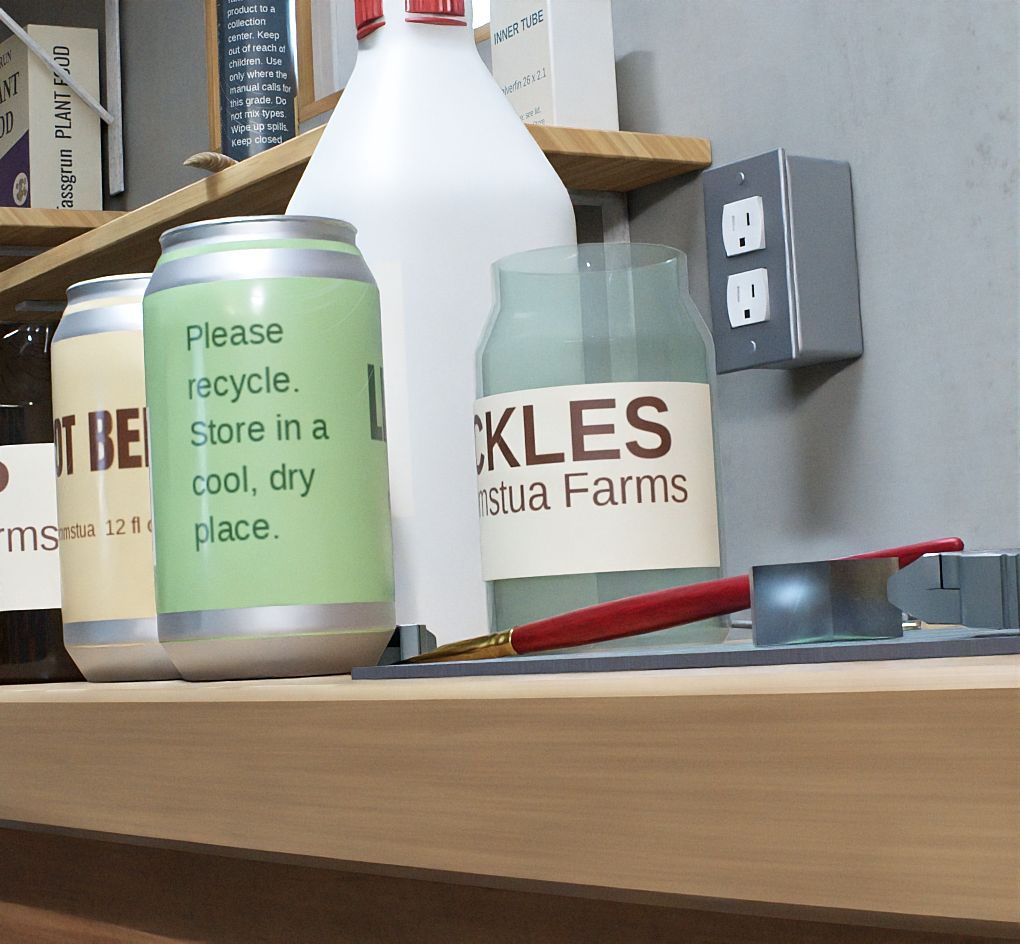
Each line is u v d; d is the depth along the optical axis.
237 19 1.620
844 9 1.305
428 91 0.856
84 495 0.720
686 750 0.385
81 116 2.121
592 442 0.709
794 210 1.277
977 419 1.223
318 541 0.631
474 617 0.827
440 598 0.822
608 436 0.709
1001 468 1.209
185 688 0.552
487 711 0.435
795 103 1.342
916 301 1.261
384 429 0.658
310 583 0.630
